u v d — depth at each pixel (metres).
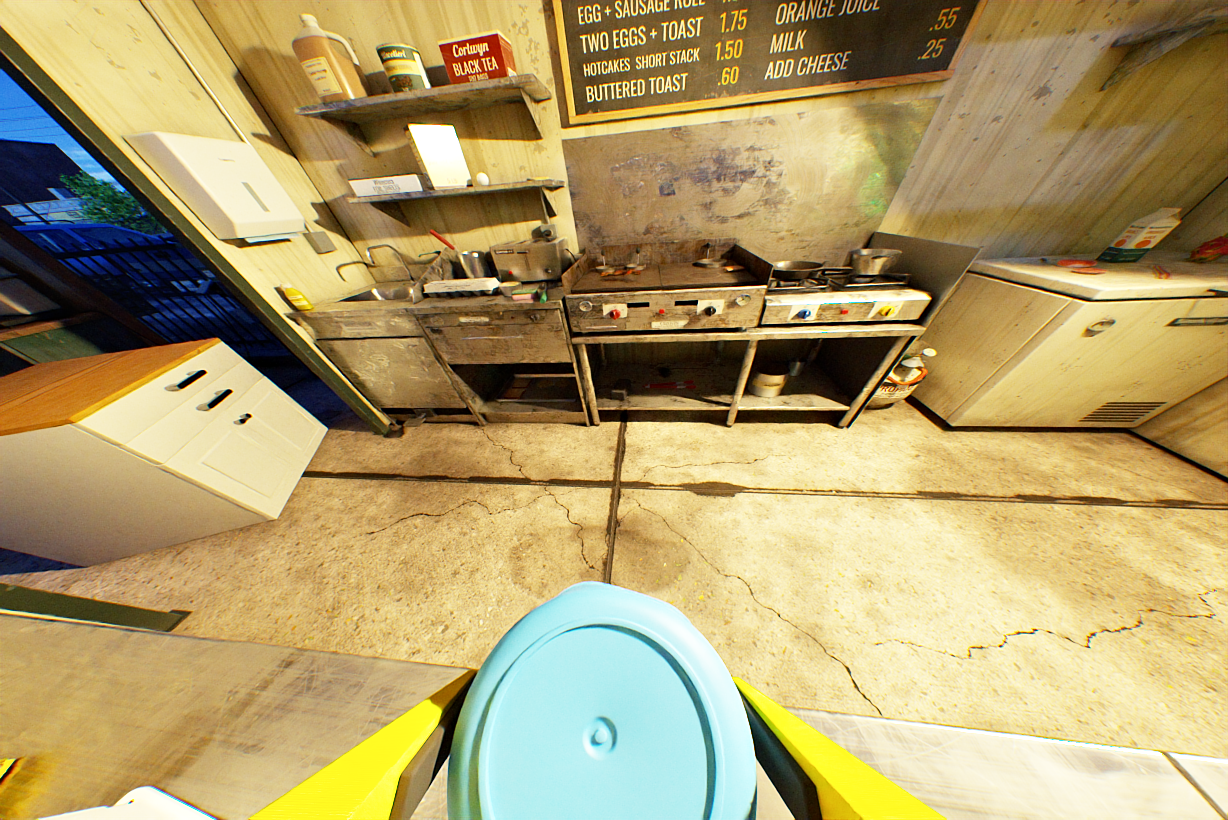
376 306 1.324
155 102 1.000
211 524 1.286
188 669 0.255
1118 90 1.046
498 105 1.206
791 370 1.760
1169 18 0.936
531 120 1.235
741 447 1.542
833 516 1.191
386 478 1.545
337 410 2.128
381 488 1.486
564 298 1.239
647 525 1.216
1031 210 1.301
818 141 1.203
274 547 1.255
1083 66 1.016
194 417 1.210
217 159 1.043
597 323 1.253
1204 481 1.201
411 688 0.234
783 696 0.784
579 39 1.059
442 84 1.182
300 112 1.110
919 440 1.494
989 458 1.371
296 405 1.757
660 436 1.656
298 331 1.405
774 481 1.351
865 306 1.147
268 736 0.218
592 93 1.151
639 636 0.062
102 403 0.966
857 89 1.081
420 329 1.365
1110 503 1.155
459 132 1.282
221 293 2.039
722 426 1.688
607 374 1.957
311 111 1.106
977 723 0.722
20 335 1.532
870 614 0.916
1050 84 1.049
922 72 1.044
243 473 1.308
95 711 0.236
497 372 1.998
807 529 1.154
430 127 1.170
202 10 1.099
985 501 1.202
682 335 1.256
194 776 0.204
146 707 0.236
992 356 1.306
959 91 1.079
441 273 1.489
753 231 1.449
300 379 2.599
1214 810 0.167
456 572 1.114
